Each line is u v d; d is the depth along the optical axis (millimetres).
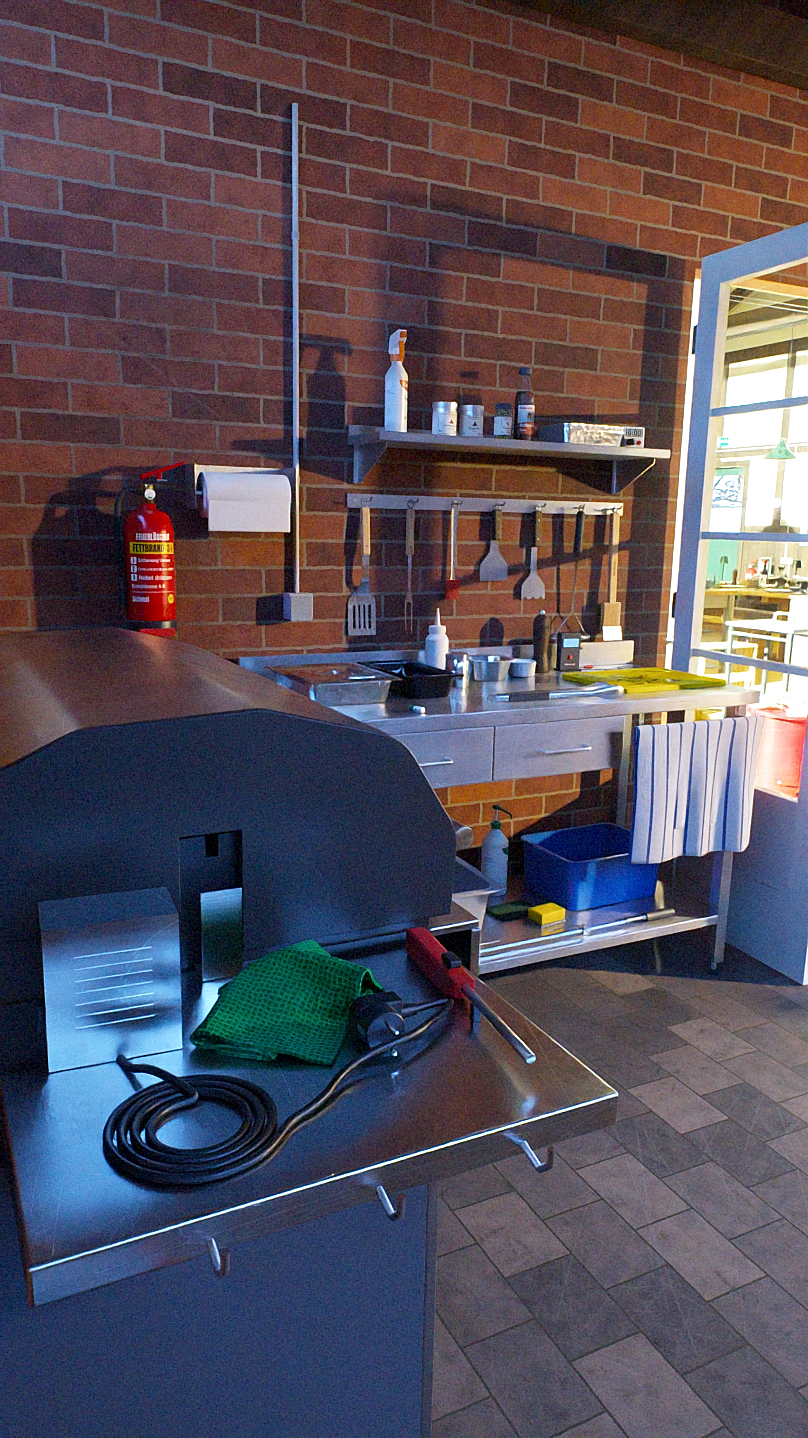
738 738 2779
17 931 871
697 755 2728
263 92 2530
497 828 3098
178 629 2693
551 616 3238
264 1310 1085
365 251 2727
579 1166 2125
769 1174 2114
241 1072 790
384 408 2839
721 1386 1590
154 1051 814
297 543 2778
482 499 3033
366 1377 1169
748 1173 2115
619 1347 1660
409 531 2922
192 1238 626
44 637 1498
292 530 2785
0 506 2437
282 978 883
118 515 2473
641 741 2634
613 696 2664
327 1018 864
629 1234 1925
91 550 2552
